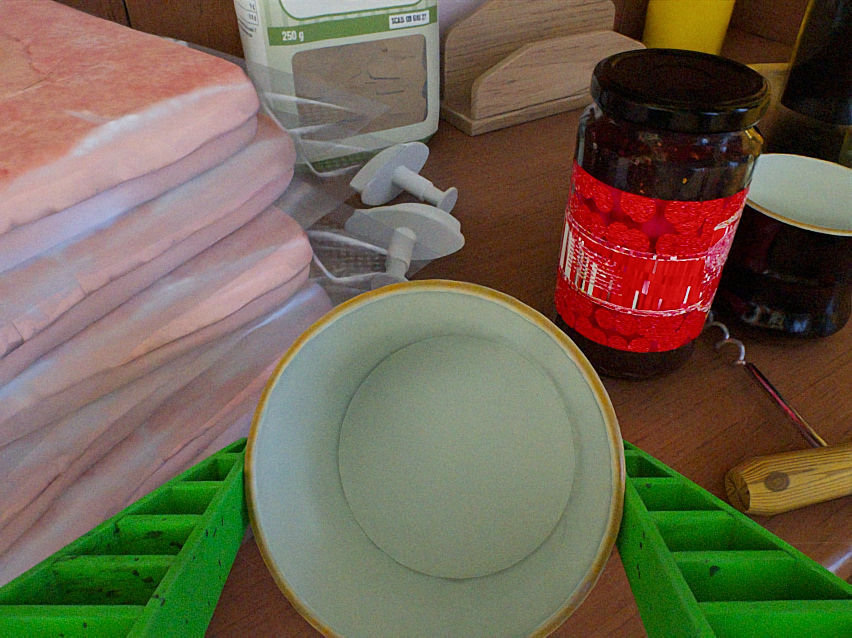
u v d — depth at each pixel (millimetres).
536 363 162
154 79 186
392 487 198
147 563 110
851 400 302
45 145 157
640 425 289
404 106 480
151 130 171
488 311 147
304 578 141
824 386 309
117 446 198
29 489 168
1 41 197
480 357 200
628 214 253
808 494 245
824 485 245
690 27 627
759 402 301
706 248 260
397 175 421
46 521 179
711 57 265
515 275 375
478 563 191
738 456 277
